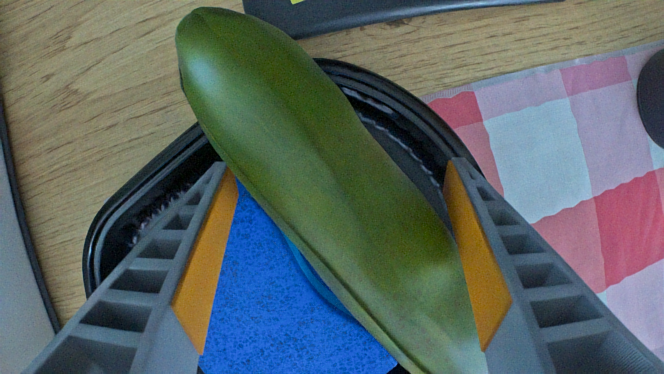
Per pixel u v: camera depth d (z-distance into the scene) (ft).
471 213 0.277
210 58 0.261
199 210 0.284
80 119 0.693
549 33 0.693
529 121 0.695
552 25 0.692
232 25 0.265
